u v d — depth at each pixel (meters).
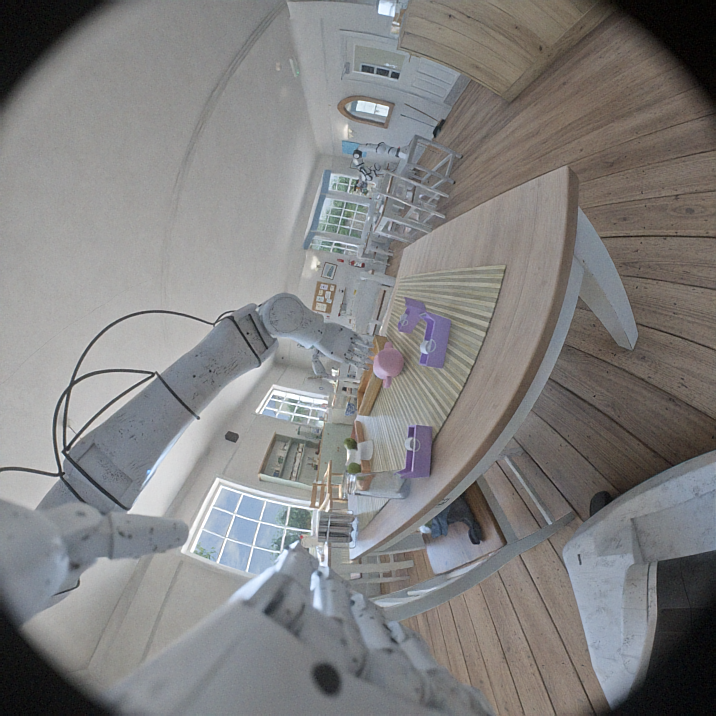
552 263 0.113
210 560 0.907
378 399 0.670
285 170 2.347
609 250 0.242
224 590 0.648
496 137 0.658
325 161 3.464
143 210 0.580
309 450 3.000
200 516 1.311
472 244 0.258
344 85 1.103
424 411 0.341
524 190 0.127
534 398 0.197
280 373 5.223
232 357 0.229
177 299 1.316
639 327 0.174
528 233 0.139
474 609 0.289
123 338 0.769
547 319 0.126
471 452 0.195
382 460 0.484
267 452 2.469
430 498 0.237
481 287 0.233
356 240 4.890
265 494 2.012
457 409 0.250
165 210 0.777
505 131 0.544
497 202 0.183
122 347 0.768
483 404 0.200
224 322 0.227
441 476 0.235
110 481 0.059
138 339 0.933
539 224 0.120
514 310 0.171
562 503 0.302
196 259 1.436
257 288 3.278
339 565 0.838
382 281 0.908
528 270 0.147
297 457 2.610
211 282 1.847
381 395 0.645
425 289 0.441
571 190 0.070
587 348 0.382
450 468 0.223
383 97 1.309
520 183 0.615
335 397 3.682
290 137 1.827
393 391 0.538
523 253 0.152
